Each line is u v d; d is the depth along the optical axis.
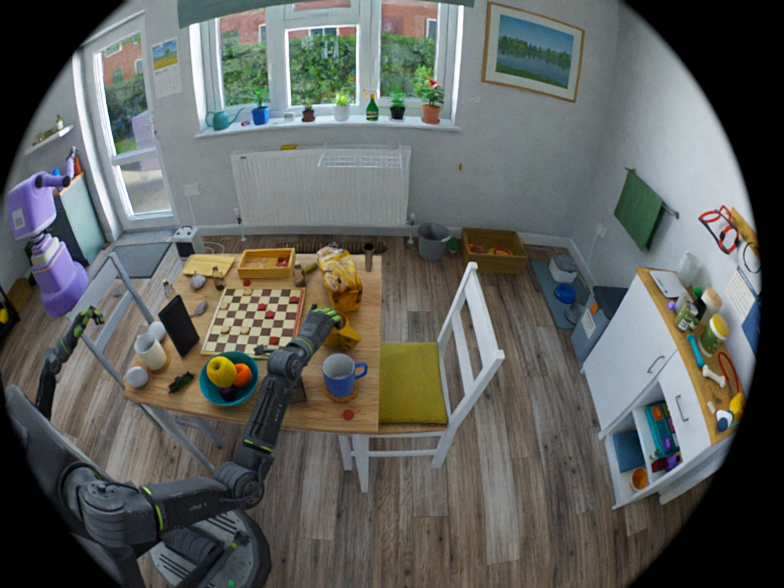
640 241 1.605
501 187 2.414
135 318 2.066
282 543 1.185
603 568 0.955
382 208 2.438
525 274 2.452
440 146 2.230
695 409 0.804
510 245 2.631
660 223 1.486
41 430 0.346
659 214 1.442
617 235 1.973
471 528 1.246
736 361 0.834
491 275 2.433
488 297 2.274
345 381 0.866
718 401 0.738
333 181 2.298
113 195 2.594
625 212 1.739
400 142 2.225
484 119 2.064
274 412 0.702
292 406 0.901
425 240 2.409
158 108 1.943
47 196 1.670
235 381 0.874
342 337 0.986
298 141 2.226
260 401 0.709
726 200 0.889
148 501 0.407
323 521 1.279
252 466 0.625
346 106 2.050
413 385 1.225
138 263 2.491
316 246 2.515
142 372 0.880
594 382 1.627
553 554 1.088
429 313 2.167
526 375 1.834
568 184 2.333
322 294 1.205
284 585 1.033
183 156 2.250
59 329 1.928
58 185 1.588
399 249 2.617
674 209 1.338
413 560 1.149
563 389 1.754
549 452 1.489
